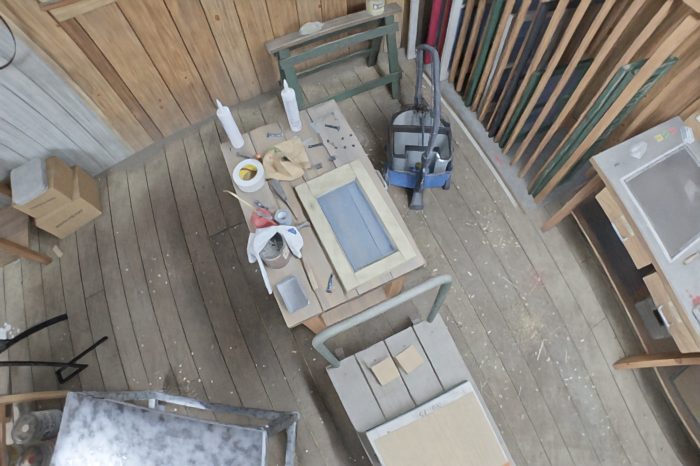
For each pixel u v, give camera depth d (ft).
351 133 5.036
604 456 5.893
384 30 7.007
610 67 6.523
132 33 5.532
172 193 7.814
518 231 7.536
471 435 4.897
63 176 6.602
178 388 6.405
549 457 5.955
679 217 4.601
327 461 6.022
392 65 7.876
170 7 5.490
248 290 7.087
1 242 5.888
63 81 5.558
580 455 5.931
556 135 8.250
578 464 5.870
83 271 7.166
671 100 5.539
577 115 8.233
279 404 6.366
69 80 5.594
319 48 6.724
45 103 5.710
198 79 7.365
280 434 6.177
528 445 6.059
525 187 7.726
